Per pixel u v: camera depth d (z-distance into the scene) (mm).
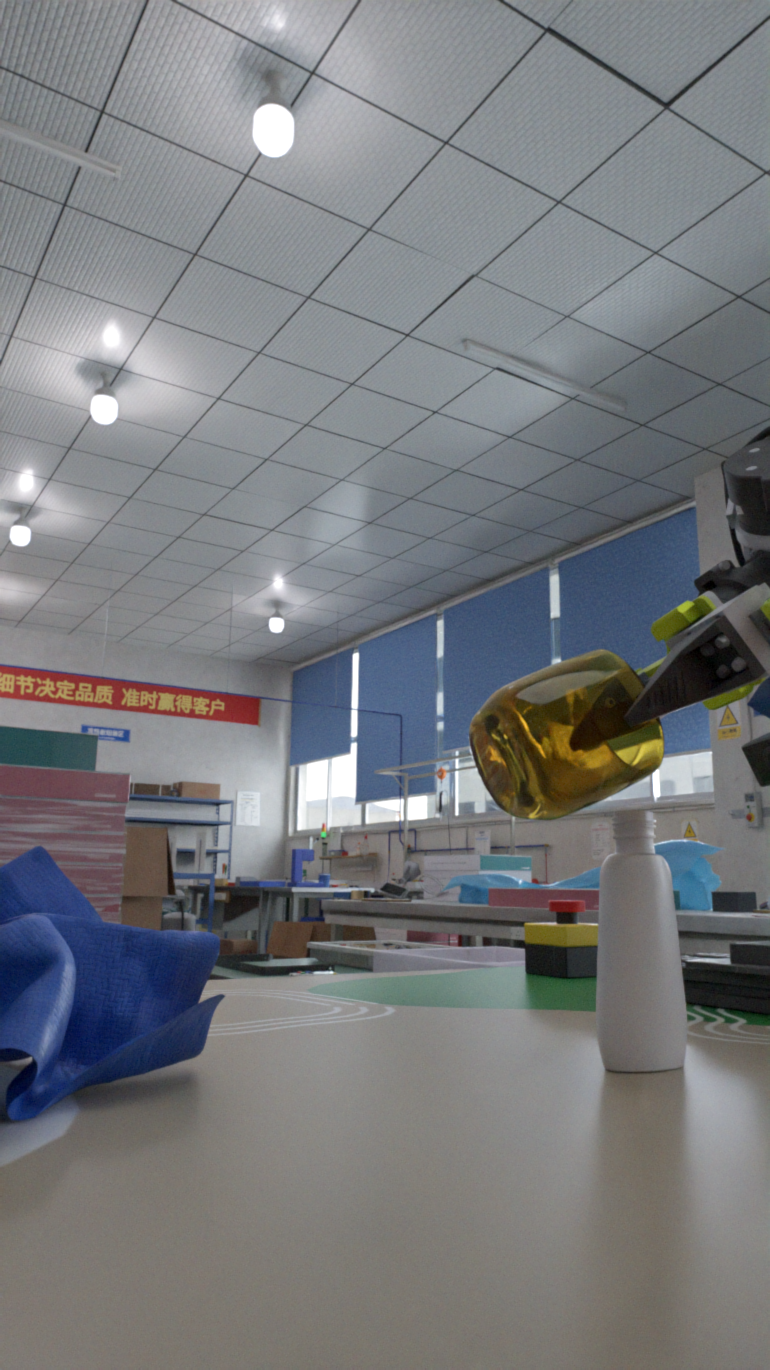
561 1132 362
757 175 3855
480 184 3924
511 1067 491
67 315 4867
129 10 3156
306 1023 637
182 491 7041
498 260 4399
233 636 11161
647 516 7409
